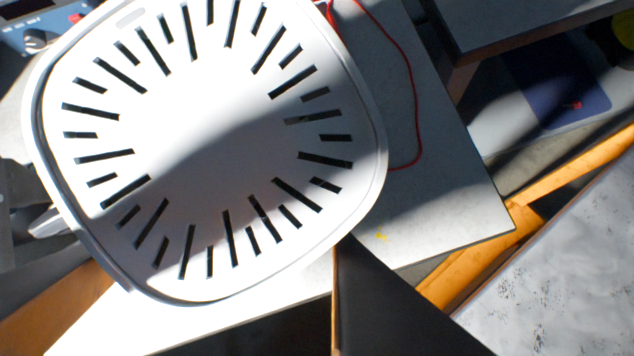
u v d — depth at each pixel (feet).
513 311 1.385
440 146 1.368
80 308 0.334
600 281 1.383
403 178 1.348
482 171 1.325
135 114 0.346
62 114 0.344
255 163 0.350
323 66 0.350
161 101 0.347
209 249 0.398
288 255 0.353
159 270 0.350
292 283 1.285
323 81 0.351
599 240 1.423
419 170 1.350
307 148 0.351
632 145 1.604
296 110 0.350
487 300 1.405
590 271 1.396
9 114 1.615
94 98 0.345
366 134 0.353
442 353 0.221
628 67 3.728
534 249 1.438
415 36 1.510
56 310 0.305
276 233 0.399
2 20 1.480
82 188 0.346
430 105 1.418
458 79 1.890
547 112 3.713
